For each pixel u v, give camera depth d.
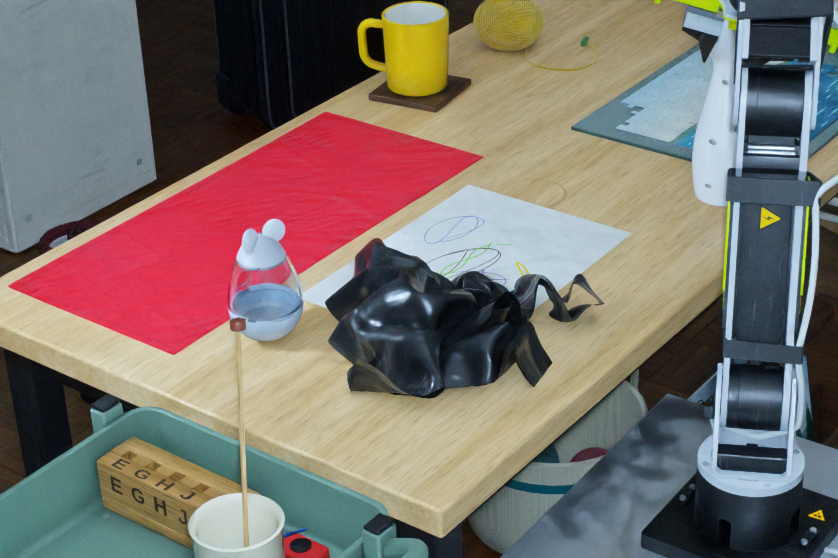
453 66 2.235
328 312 1.708
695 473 1.643
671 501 1.607
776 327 1.540
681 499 1.600
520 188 1.928
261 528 1.336
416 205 1.900
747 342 1.495
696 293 1.719
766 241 1.523
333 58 3.697
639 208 1.877
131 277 1.780
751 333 1.545
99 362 1.641
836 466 1.671
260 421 1.547
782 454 1.514
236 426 1.545
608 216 1.863
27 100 3.286
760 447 1.524
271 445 1.525
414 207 1.896
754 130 1.464
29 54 3.258
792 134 1.462
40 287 1.768
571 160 1.985
